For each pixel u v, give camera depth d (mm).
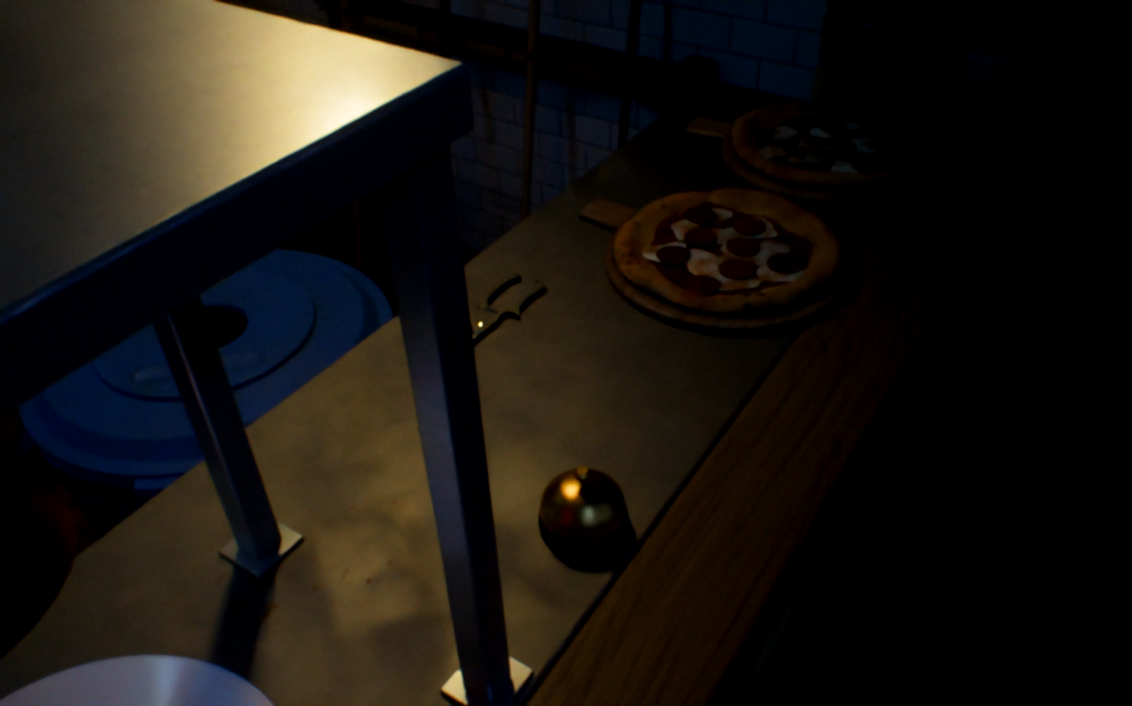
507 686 753
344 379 1067
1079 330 1946
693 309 1133
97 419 1336
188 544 882
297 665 778
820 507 904
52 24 495
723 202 1321
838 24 1575
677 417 1006
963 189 1387
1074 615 1912
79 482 1368
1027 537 2075
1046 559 2026
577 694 752
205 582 846
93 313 315
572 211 1361
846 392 1034
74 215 333
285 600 829
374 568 855
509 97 2443
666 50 2110
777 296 1124
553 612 813
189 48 460
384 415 1018
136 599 833
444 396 539
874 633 1888
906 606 1938
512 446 976
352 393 1048
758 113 1530
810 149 1458
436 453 579
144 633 805
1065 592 1957
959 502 2159
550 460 958
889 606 1938
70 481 1397
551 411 1018
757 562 852
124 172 358
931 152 1452
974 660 1836
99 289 314
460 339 529
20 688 762
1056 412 2081
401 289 504
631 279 1173
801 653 1560
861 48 1583
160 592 839
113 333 324
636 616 808
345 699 753
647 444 974
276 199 367
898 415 1589
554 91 2350
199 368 723
